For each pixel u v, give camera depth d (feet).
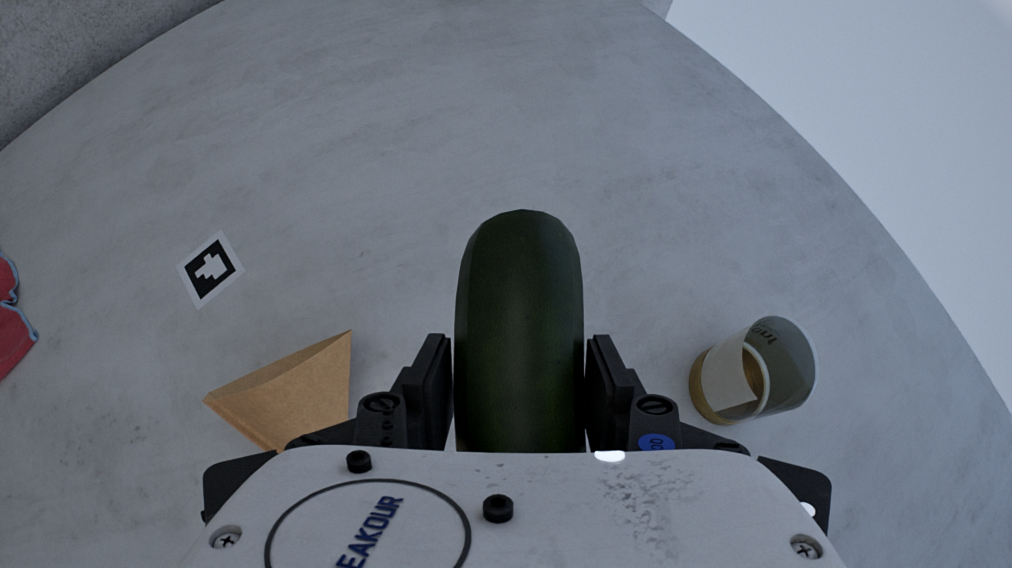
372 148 1.286
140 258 1.085
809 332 1.153
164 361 0.977
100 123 1.294
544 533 0.173
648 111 1.443
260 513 0.180
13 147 1.232
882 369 1.120
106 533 0.768
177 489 0.853
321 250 1.141
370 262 1.138
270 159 1.250
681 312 1.147
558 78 1.469
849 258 1.282
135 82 1.389
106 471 0.834
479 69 1.458
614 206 1.264
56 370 0.915
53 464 0.808
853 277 1.251
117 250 1.088
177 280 1.070
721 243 1.247
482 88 1.418
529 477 0.220
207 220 1.152
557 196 1.261
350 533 0.170
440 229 1.190
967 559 0.844
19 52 1.102
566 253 0.479
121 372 0.947
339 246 1.149
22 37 1.072
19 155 1.215
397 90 1.392
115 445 0.867
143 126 1.290
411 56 1.469
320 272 1.116
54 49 1.227
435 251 1.164
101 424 0.881
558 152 1.327
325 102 1.356
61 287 1.017
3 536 0.687
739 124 1.476
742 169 1.381
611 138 1.371
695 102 1.495
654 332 1.119
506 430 0.407
